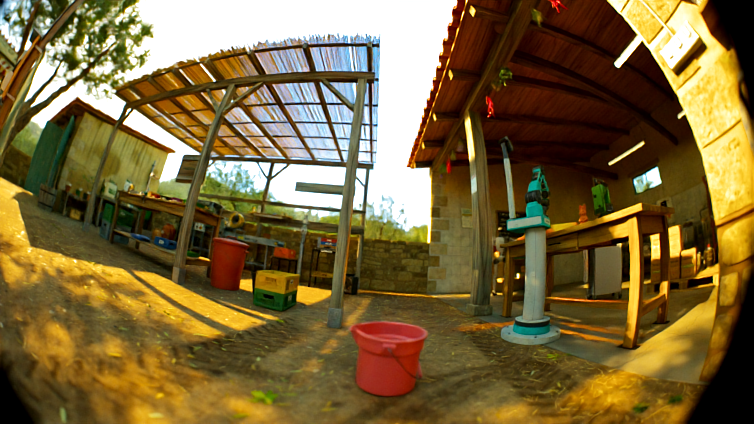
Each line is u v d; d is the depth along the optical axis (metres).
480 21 1.738
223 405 0.414
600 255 1.733
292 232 4.762
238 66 2.400
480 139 2.718
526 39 1.824
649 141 2.405
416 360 0.729
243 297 1.990
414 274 4.383
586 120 3.136
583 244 1.060
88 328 0.353
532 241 1.351
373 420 0.492
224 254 2.175
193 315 1.093
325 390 0.665
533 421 0.327
